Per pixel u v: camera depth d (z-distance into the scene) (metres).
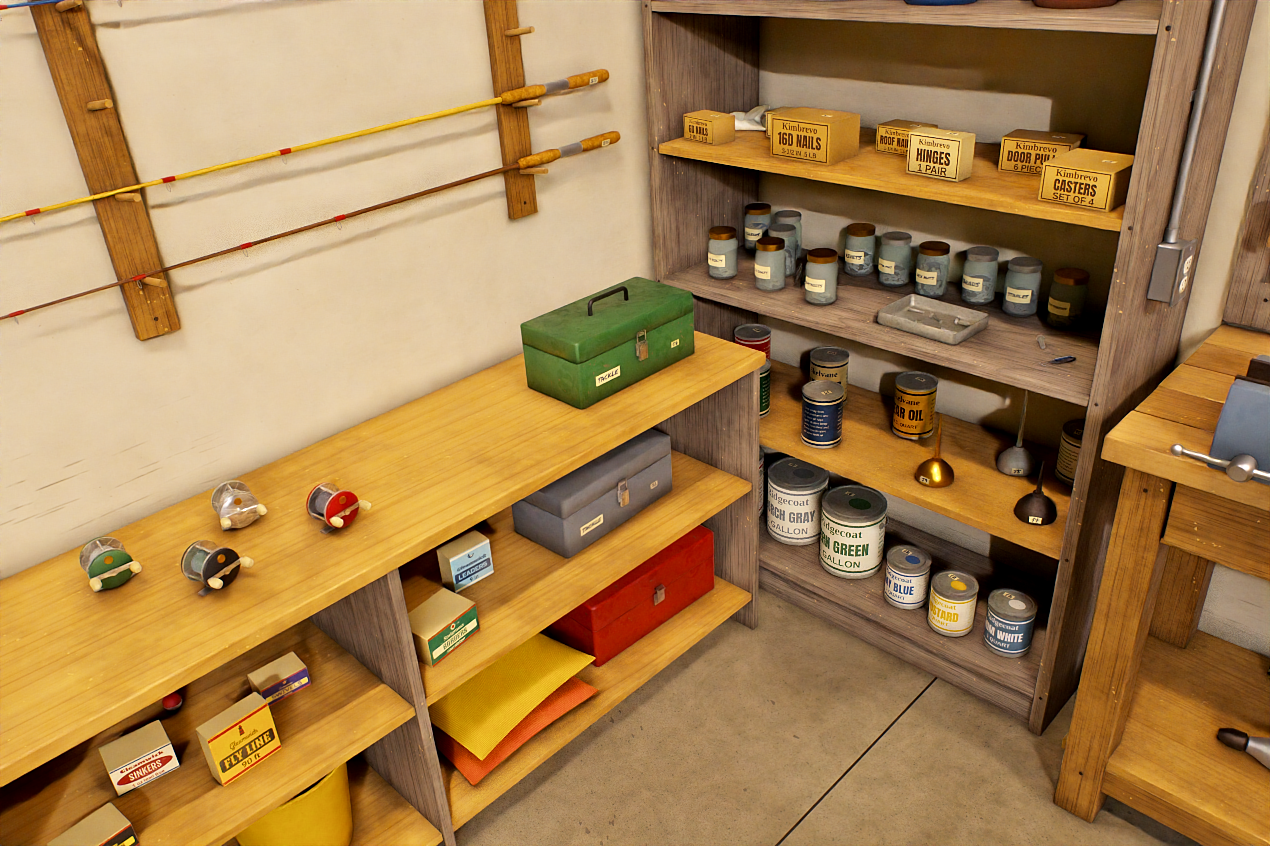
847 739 2.270
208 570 1.530
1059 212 1.764
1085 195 1.750
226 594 1.565
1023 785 2.130
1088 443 1.890
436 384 2.177
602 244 2.417
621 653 2.392
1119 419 1.936
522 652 2.203
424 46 1.907
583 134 2.266
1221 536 1.597
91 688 1.390
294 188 1.804
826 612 2.618
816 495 2.669
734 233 2.464
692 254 2.597
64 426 1.640
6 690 1.397
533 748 2.142
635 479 2.265
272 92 1.722
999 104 2.165
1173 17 1.522
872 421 2.554
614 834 2.078
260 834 1.778
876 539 2.550
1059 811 2.066
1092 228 2.126
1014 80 2.123
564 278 2.359
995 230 2.283
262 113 1.720
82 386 1.641
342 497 1.672
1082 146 1.934
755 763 2.223
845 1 1.999
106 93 1.517
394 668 1.792
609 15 2.215
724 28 2.425
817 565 2.654
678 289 2.212
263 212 1.775
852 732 2.288
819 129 2.095
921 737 2.263
